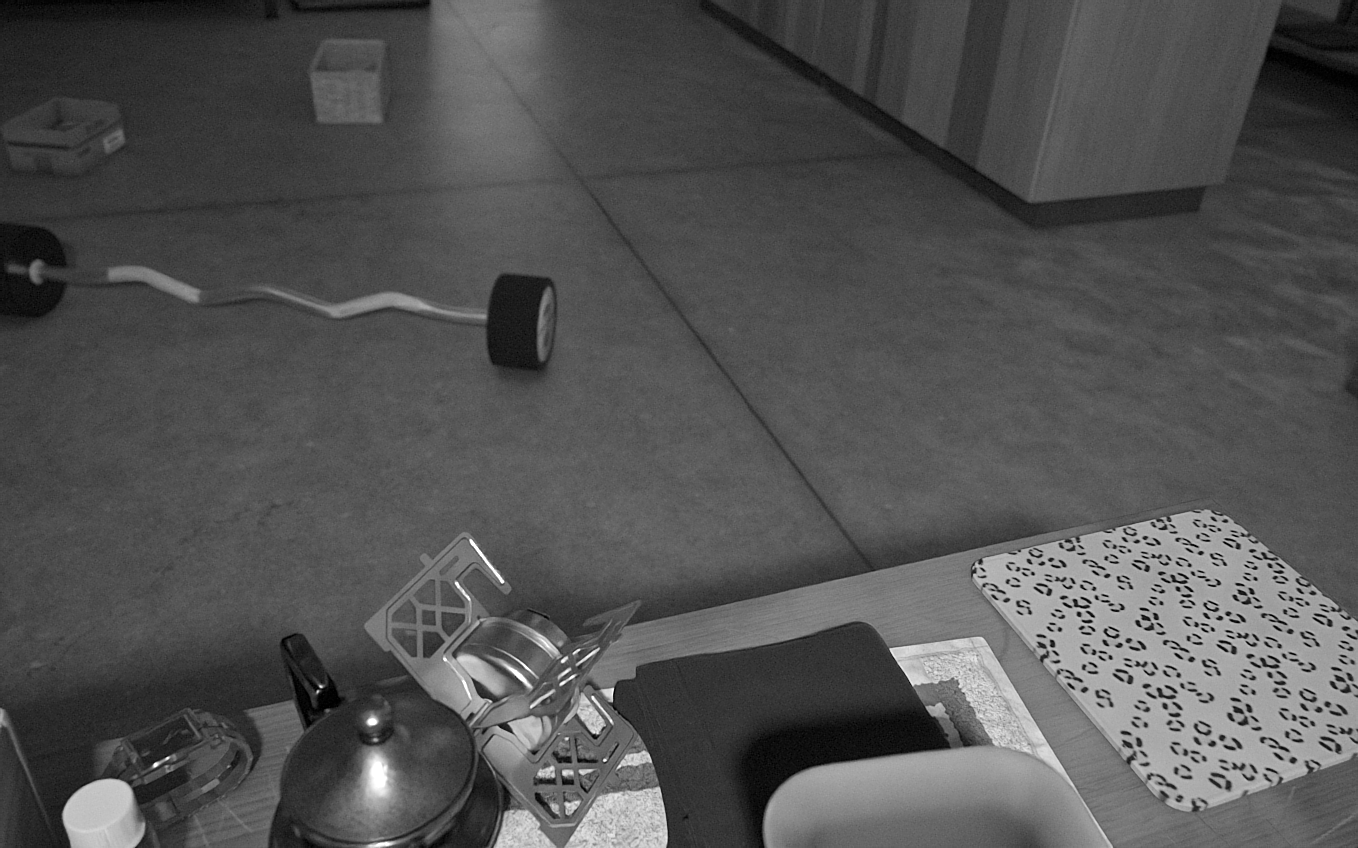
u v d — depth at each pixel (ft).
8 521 6.034
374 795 1.512
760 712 2.098
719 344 8.232
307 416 7.082
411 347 7.914
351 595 5.705
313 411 7.136
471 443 6.938
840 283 9.263
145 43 14.054
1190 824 2.004
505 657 1.831
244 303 8.322
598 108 12.917
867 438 7.266
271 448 6.761
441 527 6.217
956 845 1.541
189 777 1.958
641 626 2.351
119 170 10.402
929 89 11.593
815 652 2.243
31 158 10.144
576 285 8.926
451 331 8.150
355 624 5.530
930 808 1.500
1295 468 7.275
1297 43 14.735
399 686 2.168
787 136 12.468
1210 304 9.358
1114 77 9.913
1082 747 2.142
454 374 7.634
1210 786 2.063
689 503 6.548
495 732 1.874
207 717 1.889
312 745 1.596
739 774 1.981
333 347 7.846
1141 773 2.081
